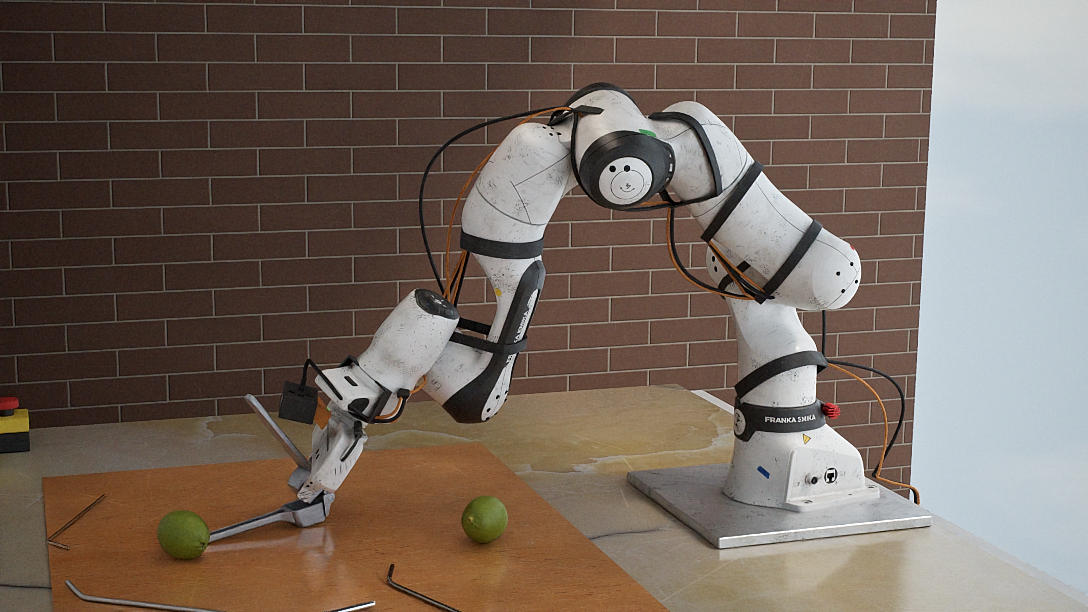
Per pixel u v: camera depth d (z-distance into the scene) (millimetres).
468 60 3704
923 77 4118
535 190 1997
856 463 2223
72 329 3511
